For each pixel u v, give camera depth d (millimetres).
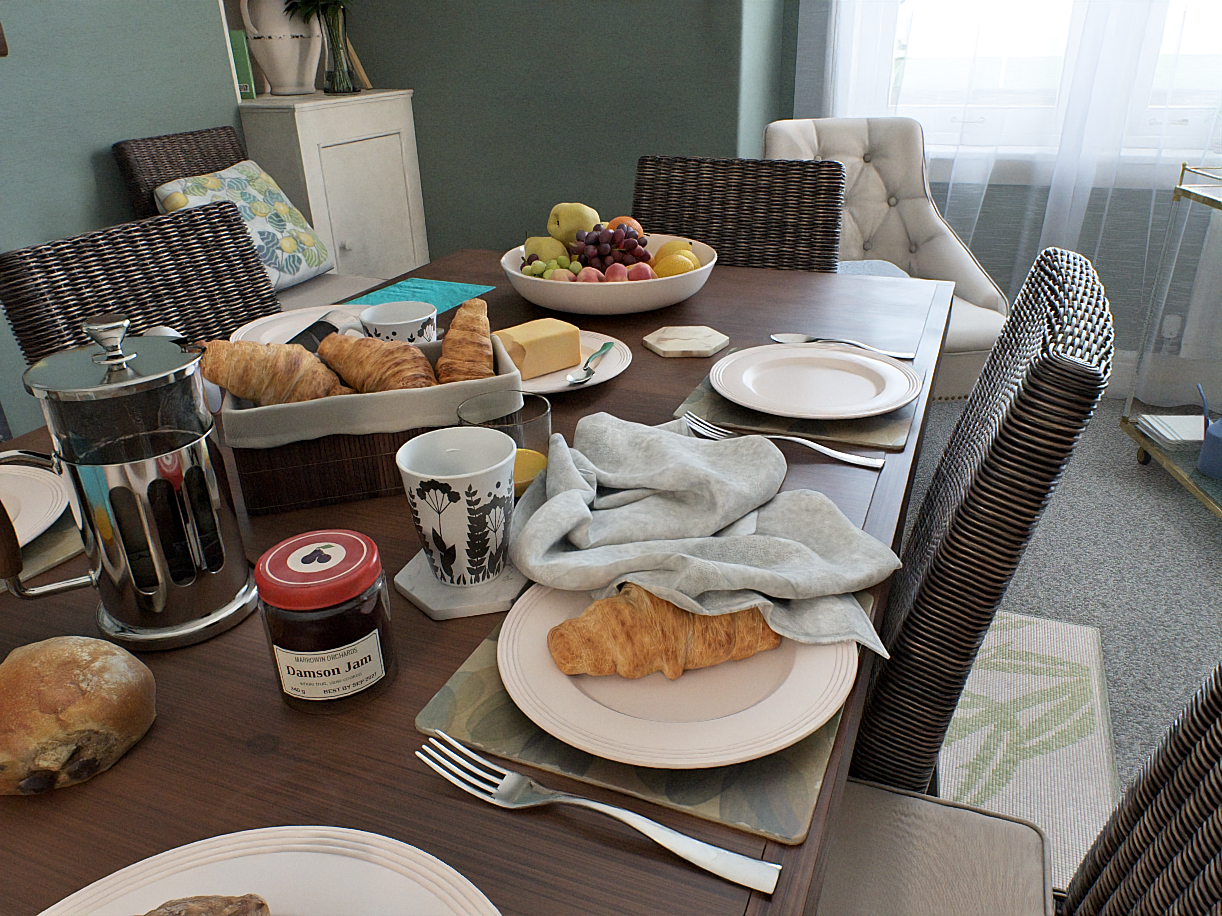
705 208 1734
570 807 492
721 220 1732
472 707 559
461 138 3193
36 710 500
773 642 582
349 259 3012
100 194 2359
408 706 569
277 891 428
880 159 2537
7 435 2204
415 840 475
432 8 3038
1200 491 2153
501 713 554
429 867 434
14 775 493
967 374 2151
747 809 482
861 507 785
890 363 1043
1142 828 696
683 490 755
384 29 3133
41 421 2295
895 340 1187
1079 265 937
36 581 711
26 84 2142
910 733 840
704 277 1313
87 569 725
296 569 544
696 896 440
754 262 1712
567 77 2963
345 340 845
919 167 2523
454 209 3320
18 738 492
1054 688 1689
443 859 463
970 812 816
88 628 653
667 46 2807
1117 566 2062
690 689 559
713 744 502
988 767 1516
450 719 550
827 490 815
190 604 626
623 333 1243
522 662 570
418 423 801
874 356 1065
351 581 536
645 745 502
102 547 598
